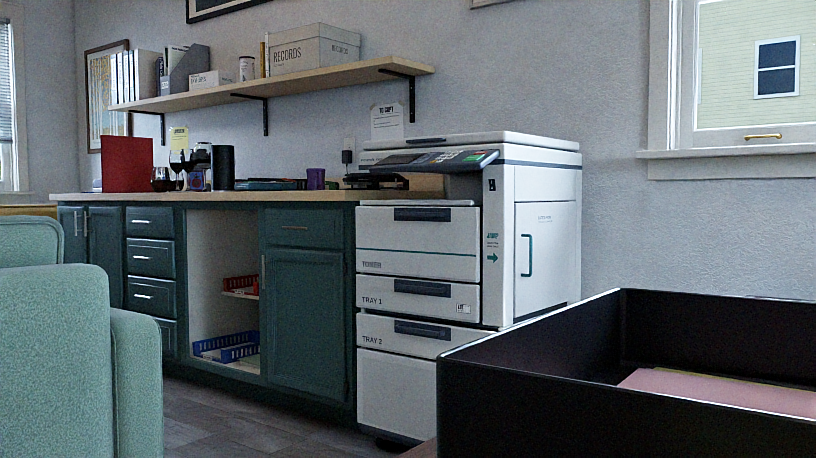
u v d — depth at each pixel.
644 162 2.214
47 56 4.497
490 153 1.813
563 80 2.380
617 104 2.261
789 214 1.956
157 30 3.988
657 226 2.197
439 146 2.011
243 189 2.623
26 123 4.388
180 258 2.940
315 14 3.146
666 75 2.140
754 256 2.020
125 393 1.456
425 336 2.002
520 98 2.490
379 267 2.105
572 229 2.221
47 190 4.524
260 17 3.395
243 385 2.821
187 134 3.844
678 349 0.447
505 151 1.833
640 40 2.203
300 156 3.258
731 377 0.427
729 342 0.428
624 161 2.256
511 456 0.249
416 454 0.316
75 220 3.431
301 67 2.832
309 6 3.169
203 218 3.029
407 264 2.033
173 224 2.951
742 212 2.035
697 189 2.113
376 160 2.121
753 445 0.200
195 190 3.117
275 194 2.457
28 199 4.415
